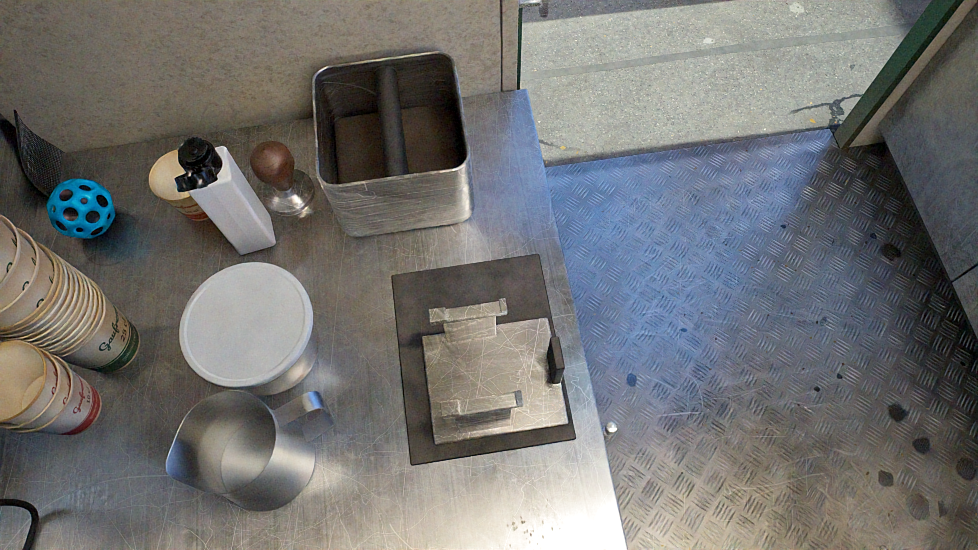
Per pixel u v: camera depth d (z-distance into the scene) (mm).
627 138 1868
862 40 2004
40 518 623
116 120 763
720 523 1449
